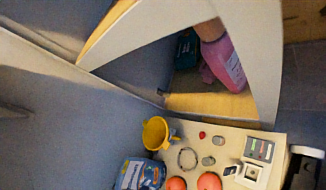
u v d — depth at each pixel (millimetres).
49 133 281
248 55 97
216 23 187
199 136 386
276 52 81
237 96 345
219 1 64
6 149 208
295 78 803
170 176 413
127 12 97
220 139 316
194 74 495
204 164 315
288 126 738
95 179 355
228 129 352
